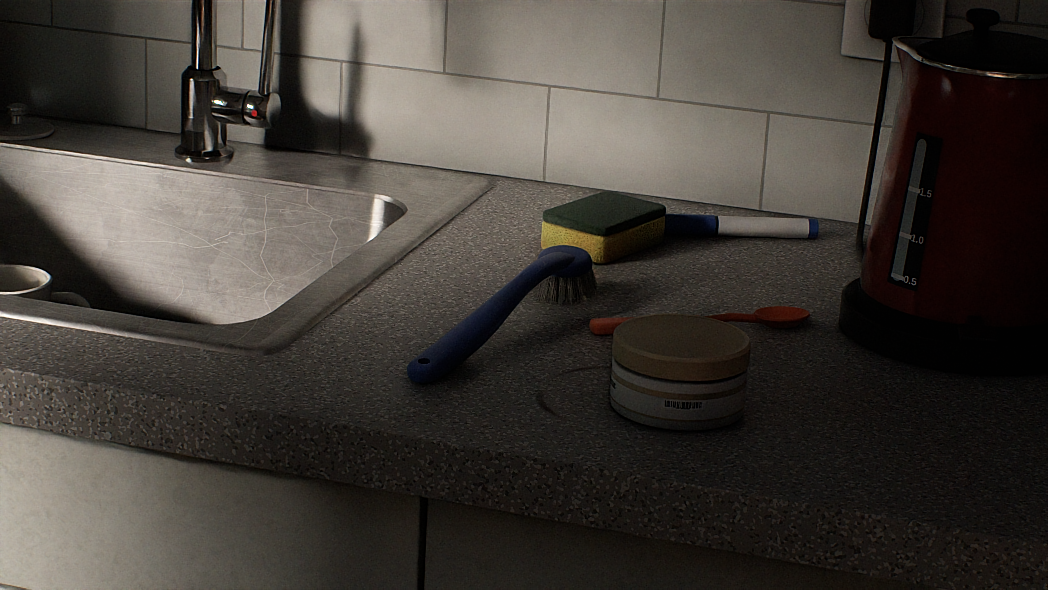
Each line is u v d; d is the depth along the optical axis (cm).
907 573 124.3
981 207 145.8
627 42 184.1
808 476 128.9
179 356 143.1
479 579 137.8
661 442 132.9
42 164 191.8
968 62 144.4
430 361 140.8
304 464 134.5
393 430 132.5
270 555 142.1
